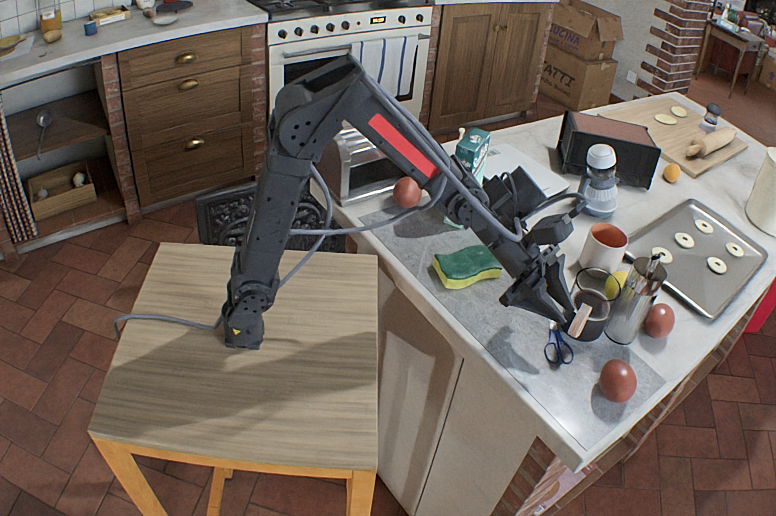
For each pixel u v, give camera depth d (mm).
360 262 988
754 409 1783
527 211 767
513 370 812
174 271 927
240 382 758
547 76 3987
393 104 599
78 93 2450
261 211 671
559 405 760
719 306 949
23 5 2010
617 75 3971
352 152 1066
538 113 3772
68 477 1404
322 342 834
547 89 4029
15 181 1973
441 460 1184
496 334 870
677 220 1182
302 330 850
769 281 1038
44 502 1309
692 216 1203
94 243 2312
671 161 1410
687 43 3485
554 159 1353
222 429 691
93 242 2320
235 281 726
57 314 1945
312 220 1980
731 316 929
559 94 3938
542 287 747
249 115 2478
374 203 1134
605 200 1176
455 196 722
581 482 1471
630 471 1599
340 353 820
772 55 5412
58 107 2319
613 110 1624
